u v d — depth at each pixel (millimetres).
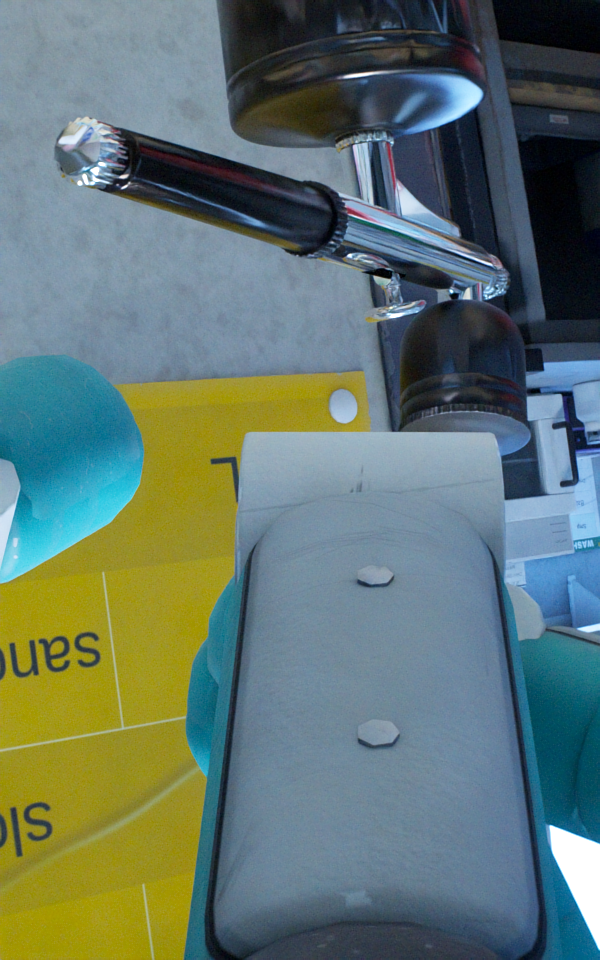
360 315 415
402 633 86
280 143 291
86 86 379
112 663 366
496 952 68
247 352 395
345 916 68
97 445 162
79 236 374
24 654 355
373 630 86
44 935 351
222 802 80
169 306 385
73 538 165
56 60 375
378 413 415
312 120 270
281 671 85
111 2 385
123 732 366
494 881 70
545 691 132
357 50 253
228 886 73
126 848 363
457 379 292
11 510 150
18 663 354
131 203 382
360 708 80
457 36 260
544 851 78
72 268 372
